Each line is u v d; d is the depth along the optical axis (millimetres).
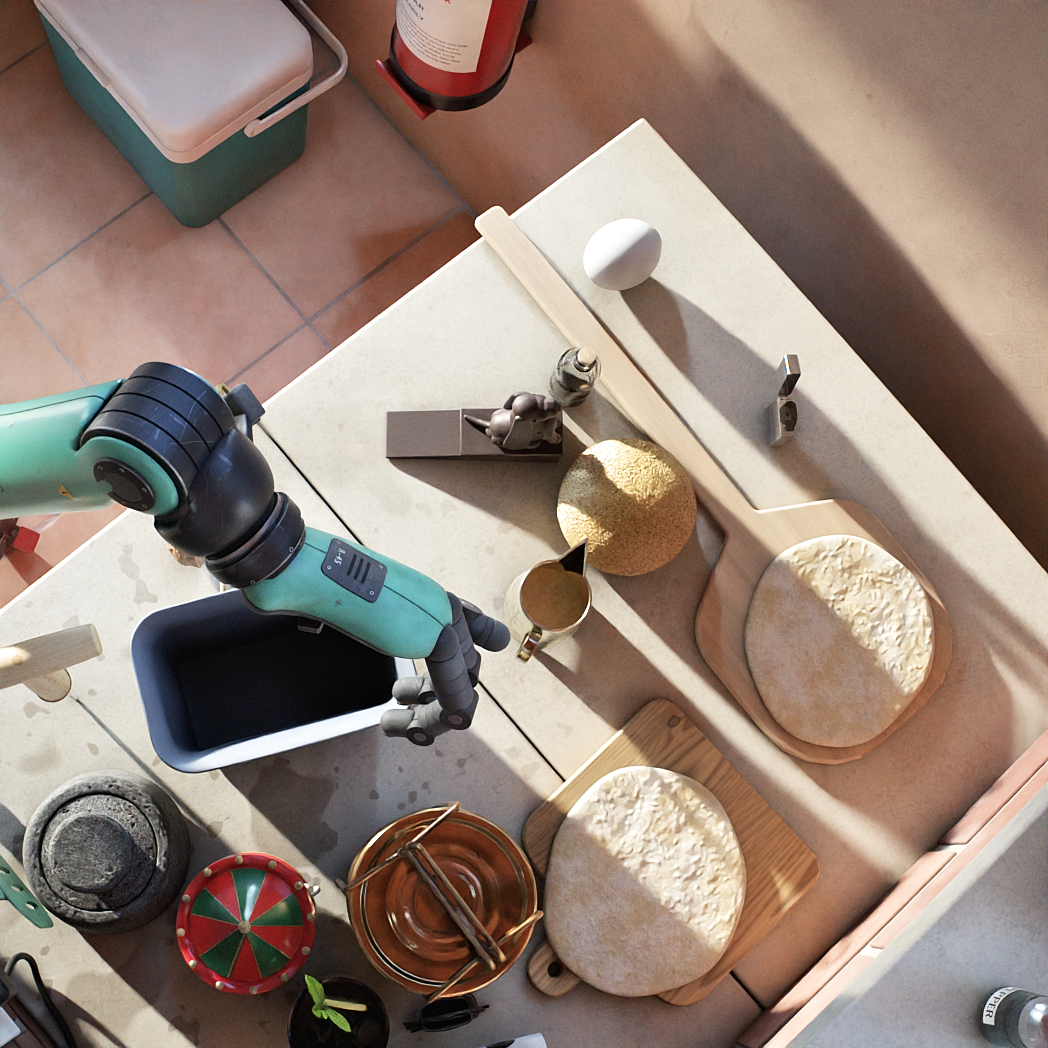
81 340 2238
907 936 1021
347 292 2314
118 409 835
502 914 1090
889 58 1321
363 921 1072
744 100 1556
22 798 1253
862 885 1340
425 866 1089
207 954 1119
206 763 1149
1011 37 1178
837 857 1342
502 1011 1273
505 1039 1268
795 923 1324
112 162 2304
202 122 1984
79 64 2106
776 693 1347
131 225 2287
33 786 1256
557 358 1405
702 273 1444
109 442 827
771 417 1405
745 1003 1303
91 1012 1224
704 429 1411
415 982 1068
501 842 1098
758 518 1388
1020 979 1012
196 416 845
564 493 1337
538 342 1405
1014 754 1387
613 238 1373
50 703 1273
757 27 1449
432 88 1754
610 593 1364
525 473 1377
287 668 1305
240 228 2311
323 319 2299
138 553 1311
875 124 1404
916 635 1378
